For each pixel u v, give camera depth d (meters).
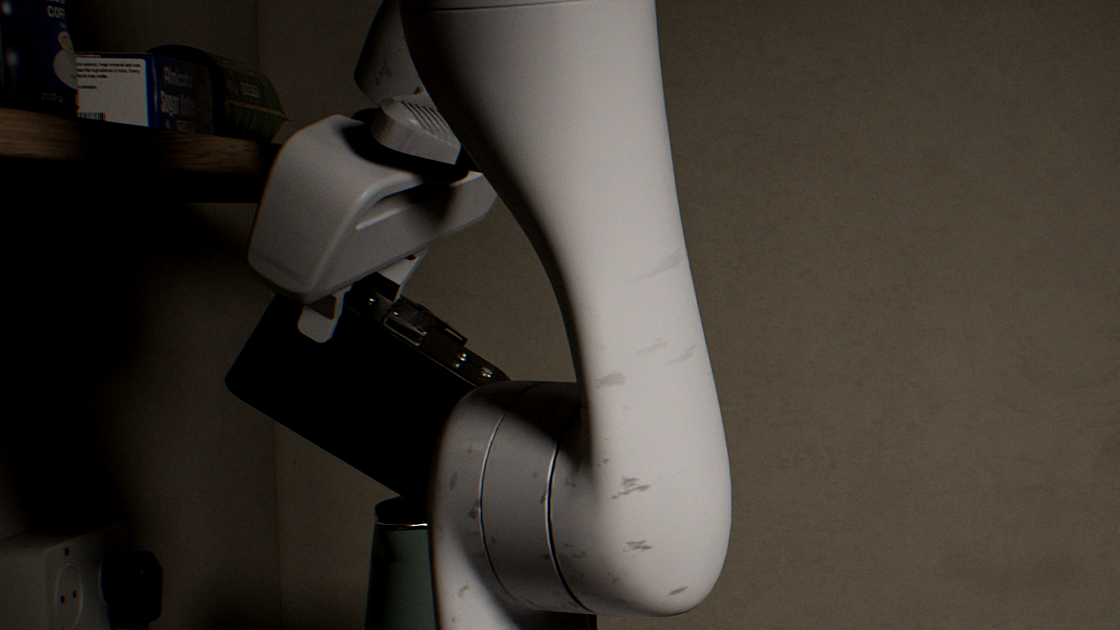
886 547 1.969
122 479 1.546
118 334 1.539
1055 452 1.970
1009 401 1.960
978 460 1.965
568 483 0.796
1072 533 1.981
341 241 1.024
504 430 0.815
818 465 1.954
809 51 1.906
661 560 0.810
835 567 1.968
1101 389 1.965
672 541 0.812
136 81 1.190
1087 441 1.971
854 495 1.960
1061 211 1.941
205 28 1.728
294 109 1.878
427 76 0.765
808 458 1.953
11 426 1.357
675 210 0.812
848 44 1.908
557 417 0.812
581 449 0.794
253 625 1.850
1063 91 1.928
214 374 1.748
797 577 1.966
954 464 1.964
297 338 1.124
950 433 1.960
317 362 1.130
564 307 0.780
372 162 1.036
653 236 0.793
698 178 1.913
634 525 0.798
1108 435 1.971
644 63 0.779
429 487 0.821
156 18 1.617
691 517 0.820
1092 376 1.963
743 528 1.956
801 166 1.918
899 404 1.953
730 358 1.935
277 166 1.017
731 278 1.926
